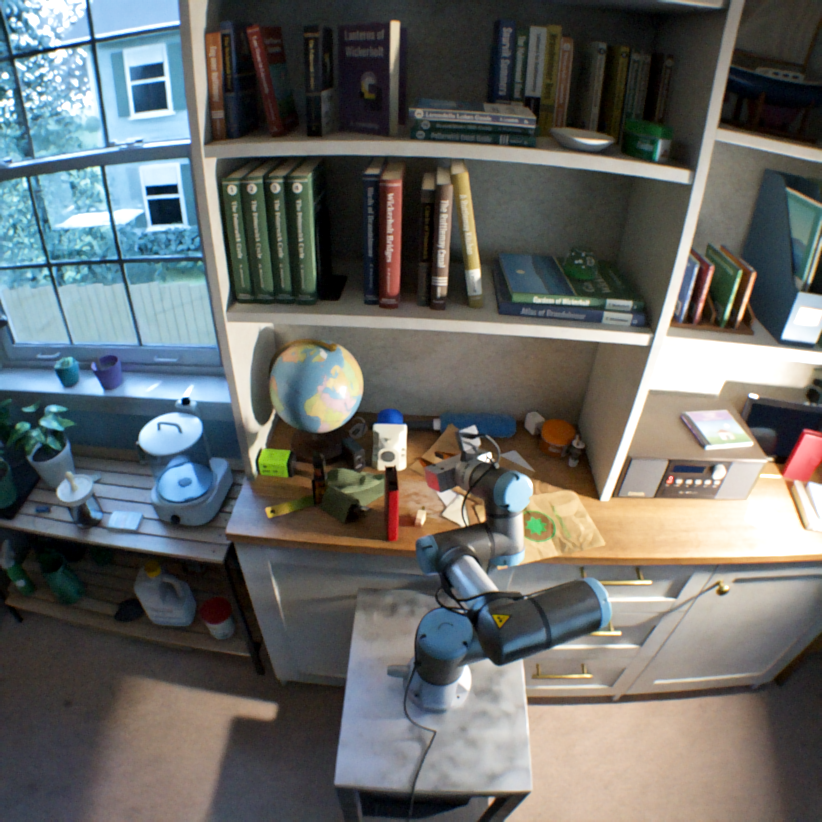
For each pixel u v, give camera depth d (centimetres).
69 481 123.0
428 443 131.3
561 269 101.9
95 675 154.9
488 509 85.4
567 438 123.9
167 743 139.3
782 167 92.0
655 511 112.4
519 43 76.8
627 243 104.0
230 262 95.9
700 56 66.4
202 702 151.6
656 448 109.0
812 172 91.4
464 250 90.4
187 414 129.3
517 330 92.8
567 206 104.6
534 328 92.3
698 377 125.5
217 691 155.2
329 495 111.9
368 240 89.9
